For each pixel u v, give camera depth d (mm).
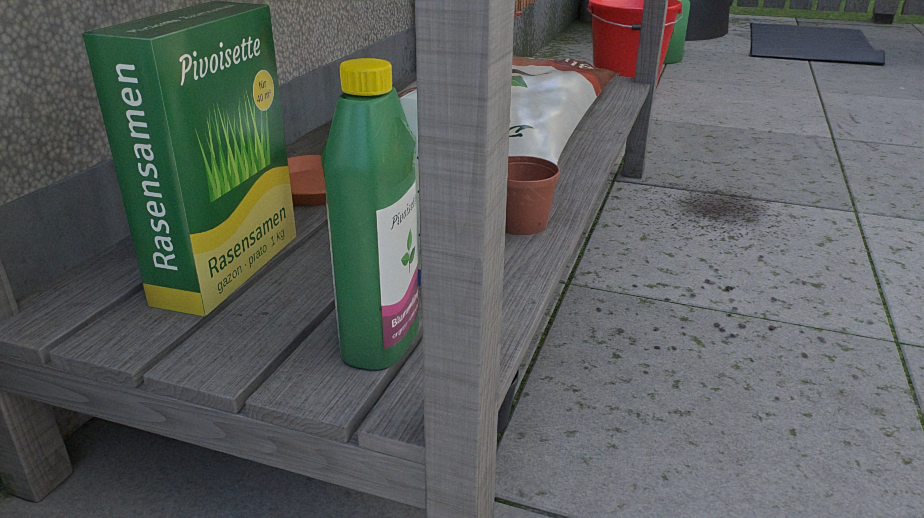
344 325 623
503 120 441
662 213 1476
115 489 805
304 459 609
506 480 819
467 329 482
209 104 672
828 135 1928
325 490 805
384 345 627
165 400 636
